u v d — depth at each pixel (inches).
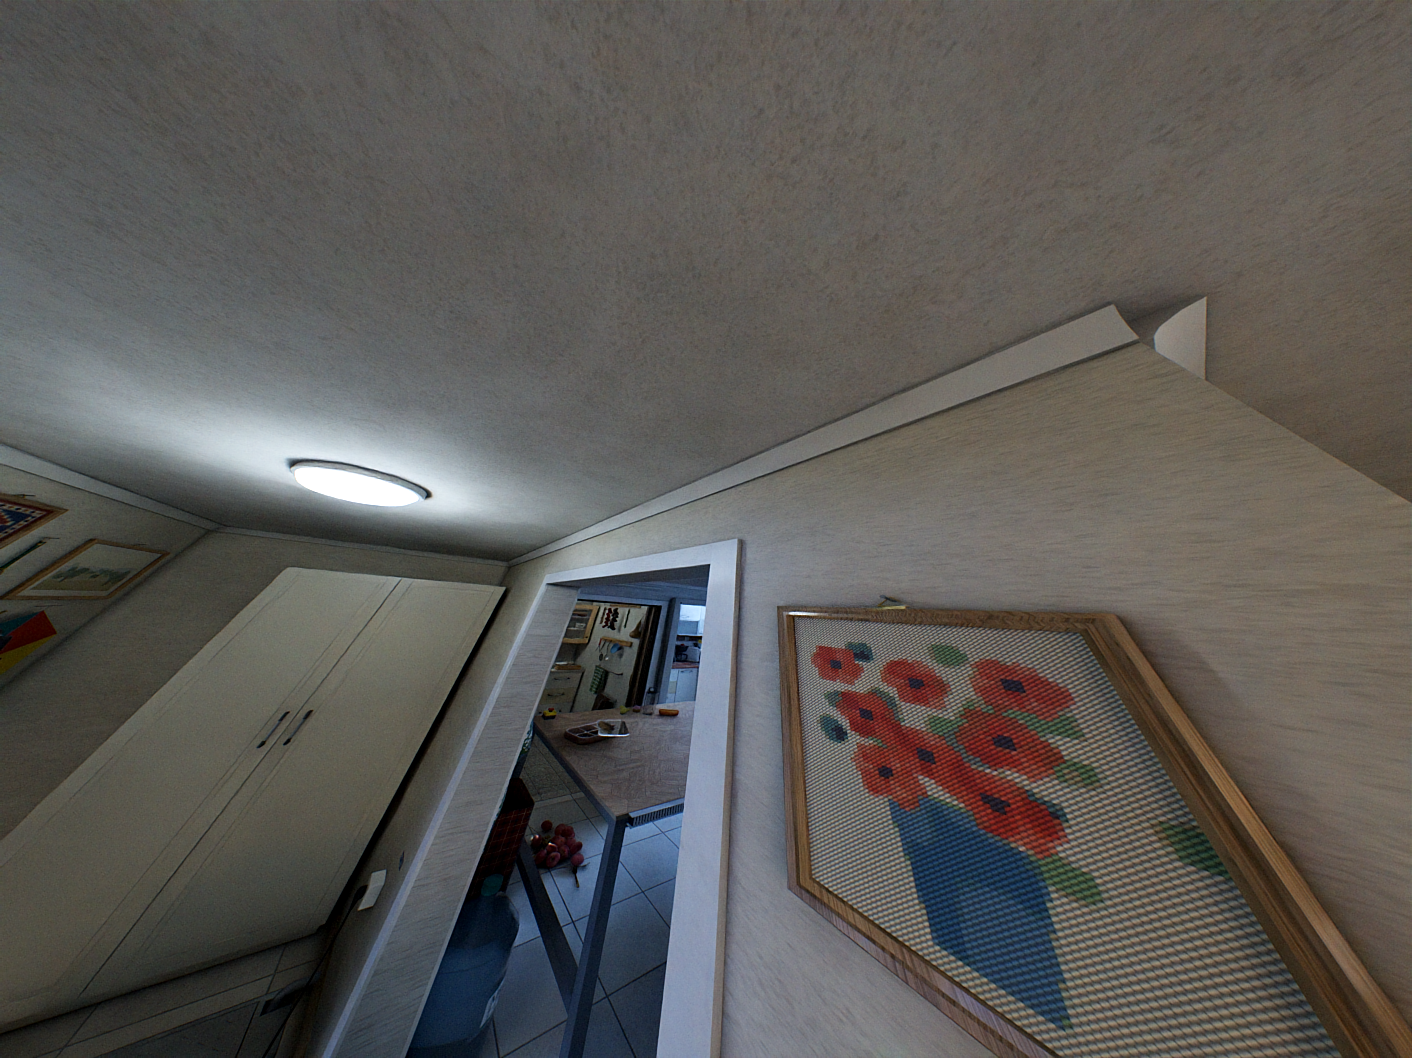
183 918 42.71
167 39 7.92
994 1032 7.49
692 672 174.93
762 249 11.52
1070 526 11.39
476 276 13.18
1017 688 10.19
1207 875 6.85
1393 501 7.53
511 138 9.20
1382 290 11.48
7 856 38.76
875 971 9.56
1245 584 8.37
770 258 11.79
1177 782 7.46
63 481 42.51
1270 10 6.63
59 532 46.19
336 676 59.65
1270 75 7.38
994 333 14.11
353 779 55.46
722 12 7.07
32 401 25.25
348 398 22.05
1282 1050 5.70
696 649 195.23
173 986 40.75
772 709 15.95
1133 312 12.82
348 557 83.62
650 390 19.21
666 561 30.41
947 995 8.17
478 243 11.96
